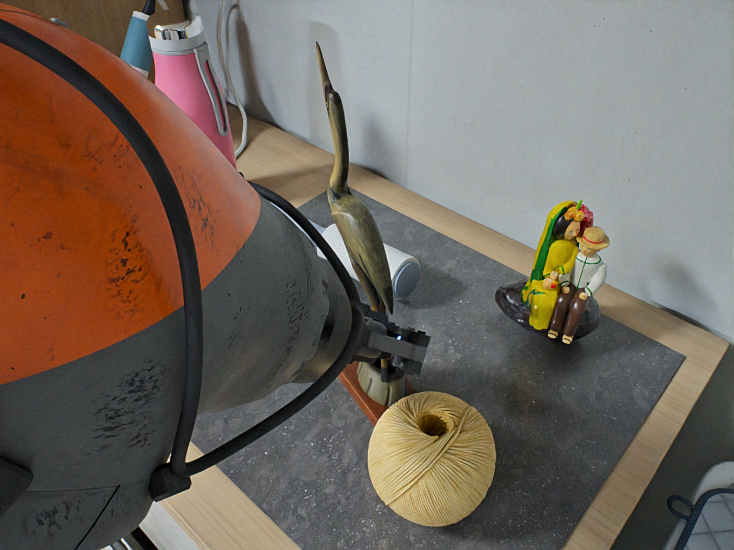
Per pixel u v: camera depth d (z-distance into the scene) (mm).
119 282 150
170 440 190
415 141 716
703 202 518
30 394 144
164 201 145
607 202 582
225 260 187
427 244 661
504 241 667
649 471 454
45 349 142
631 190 558
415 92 677
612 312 582
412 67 662
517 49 565
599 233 477
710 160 497
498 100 608
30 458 152
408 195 737
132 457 174
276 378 257
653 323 571
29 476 149
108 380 155
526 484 445
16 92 134
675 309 590
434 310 584
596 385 514
